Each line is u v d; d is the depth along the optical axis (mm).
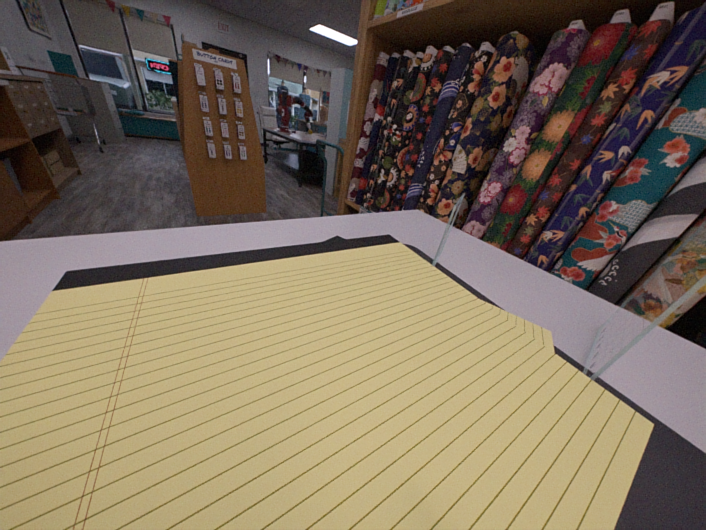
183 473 81
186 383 106
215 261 188
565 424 117
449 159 719
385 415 107
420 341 149
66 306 131
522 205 558
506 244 610
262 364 119
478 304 194
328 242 249
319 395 110
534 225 550
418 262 242
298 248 227
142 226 1985
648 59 409
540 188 544
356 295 179
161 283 158
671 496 159
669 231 393
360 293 182
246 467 85
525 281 405
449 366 136
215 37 5451
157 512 72
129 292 147
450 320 171
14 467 76
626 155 435
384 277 207
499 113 626
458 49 651
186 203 2544
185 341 124
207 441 89
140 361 111
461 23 663
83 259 278
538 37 636
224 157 2188
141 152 4171
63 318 124
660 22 385
